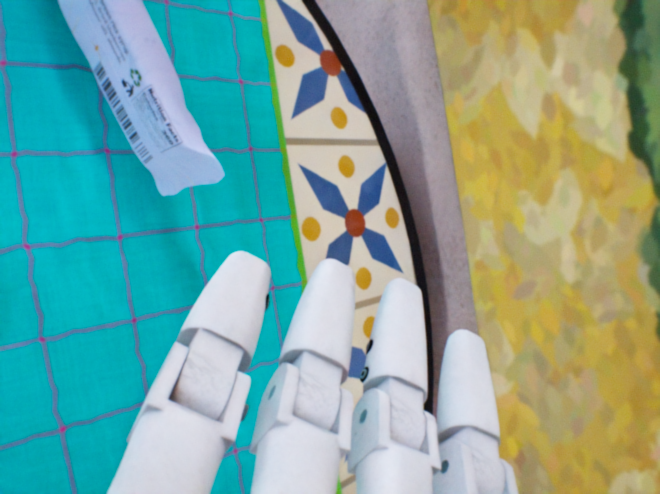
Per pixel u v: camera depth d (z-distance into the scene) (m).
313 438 0.079
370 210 0.332
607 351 0.267
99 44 0.189
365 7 0.414
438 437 0.108
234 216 0.262
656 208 0.240
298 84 0.300
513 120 0.292
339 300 0.107
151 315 0.228
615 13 0.241
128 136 0.212
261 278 0.099
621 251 0.256
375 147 0.341
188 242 0.244
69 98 0.211
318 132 0.307
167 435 0.067
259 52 0.281
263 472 0.074
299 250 0.289
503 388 0.320
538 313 0.296
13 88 0.196
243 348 0.086
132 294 0.223
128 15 0.177
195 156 0.193
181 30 0.250
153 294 0.230
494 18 0.292
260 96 0.280
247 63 0.275
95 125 0.218
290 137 0.293
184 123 0.189
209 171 0.196
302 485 0.072
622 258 0.256
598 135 0.257
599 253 0.265
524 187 0.293
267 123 0.281
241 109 0.270
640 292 0.251
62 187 0.207
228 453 0.247
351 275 0.116
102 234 0.216
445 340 0.397
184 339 0.087
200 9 0.258
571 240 0.276
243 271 0.097
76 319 0.206
